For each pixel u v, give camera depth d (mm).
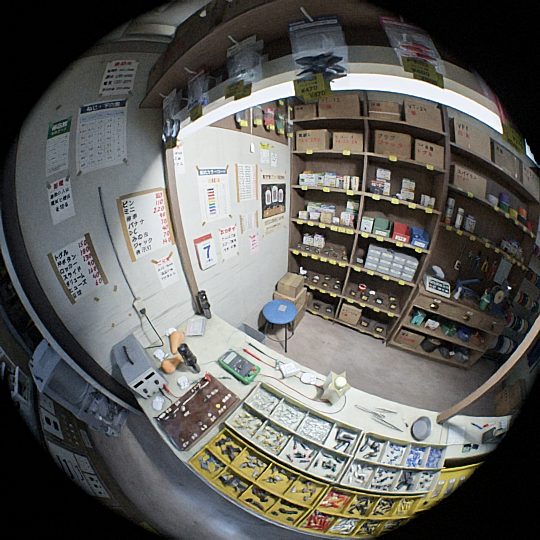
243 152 867
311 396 526
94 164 302
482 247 700
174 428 355
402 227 1165
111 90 175
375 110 704
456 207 791
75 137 180
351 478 192
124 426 661
